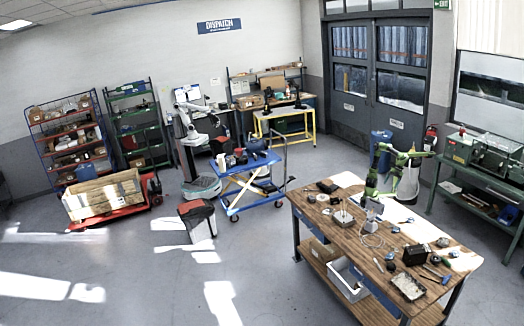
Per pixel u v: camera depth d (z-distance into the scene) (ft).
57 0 8.794
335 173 15.368
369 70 15.292
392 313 5.192
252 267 9.771
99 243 11.405
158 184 13.725
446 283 4.967
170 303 8.455
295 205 8.300
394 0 12.018
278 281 9.082
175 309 8.231
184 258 10.402
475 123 10.203
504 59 8.237
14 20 9.163
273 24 18.620
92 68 14.910
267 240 11.028
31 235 12.019
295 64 19.598
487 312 6.597
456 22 9.457
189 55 17.167
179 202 14.120
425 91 12.207
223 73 18.551
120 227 12.449
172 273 9.701
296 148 18.917
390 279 5.344
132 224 12.624
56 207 14.493
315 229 7.686
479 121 10.001
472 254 5.498
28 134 14.396
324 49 18.038
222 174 11.052
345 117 18.683
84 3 10.844
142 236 11.764
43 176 15.672
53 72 13.920
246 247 10.758
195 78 17.799
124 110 15.962
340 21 16.163
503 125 9.032
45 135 13.584
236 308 8.200
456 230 10.066
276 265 9.763
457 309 6.984
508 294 6.910
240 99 18.193
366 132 17.112
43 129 14.759
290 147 19.160
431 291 4.877
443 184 10.730
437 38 10.286
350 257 6.102
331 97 19.512
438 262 5.347
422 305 4.635
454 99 10.775
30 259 10.343
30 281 9.111
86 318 7.757
